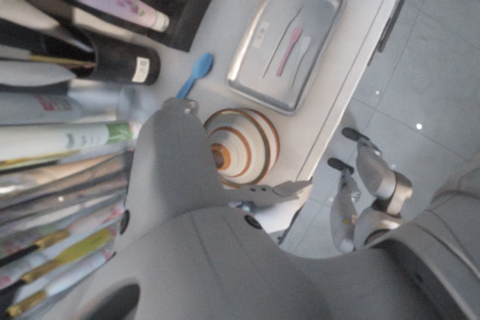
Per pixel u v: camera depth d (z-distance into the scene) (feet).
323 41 0.765
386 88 3.408
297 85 0.814
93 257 0.881
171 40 0.718
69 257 0.765
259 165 0.731
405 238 0.179
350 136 3.502
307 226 4.039
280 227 0.346
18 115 0.564
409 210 3.689
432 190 3.561
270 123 0.828
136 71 0.757
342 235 1.516
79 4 0.591
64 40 0.606
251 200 0.291
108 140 0.649
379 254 0.187
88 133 0.586
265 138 0.718
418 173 3.552
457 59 3.114
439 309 0.179
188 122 0.278
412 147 3.497
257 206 0.282
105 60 0.621
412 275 0.228
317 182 3.843
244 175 0.723
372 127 3.545
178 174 0.184
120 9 0.525
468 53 3.053
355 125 3.580
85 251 0.794
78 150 0.710
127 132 0.722
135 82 0.800
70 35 0.604
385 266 0.166
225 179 0.789
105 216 0.793
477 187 0.179
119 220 0.931
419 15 3.097
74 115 0.653
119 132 0.684
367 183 1.510
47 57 0.610
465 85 3.165
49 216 0.618
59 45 0.642
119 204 0.857
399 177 1.372
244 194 0.300
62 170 0.592
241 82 0.844
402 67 3.310
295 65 0.793
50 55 0.618
